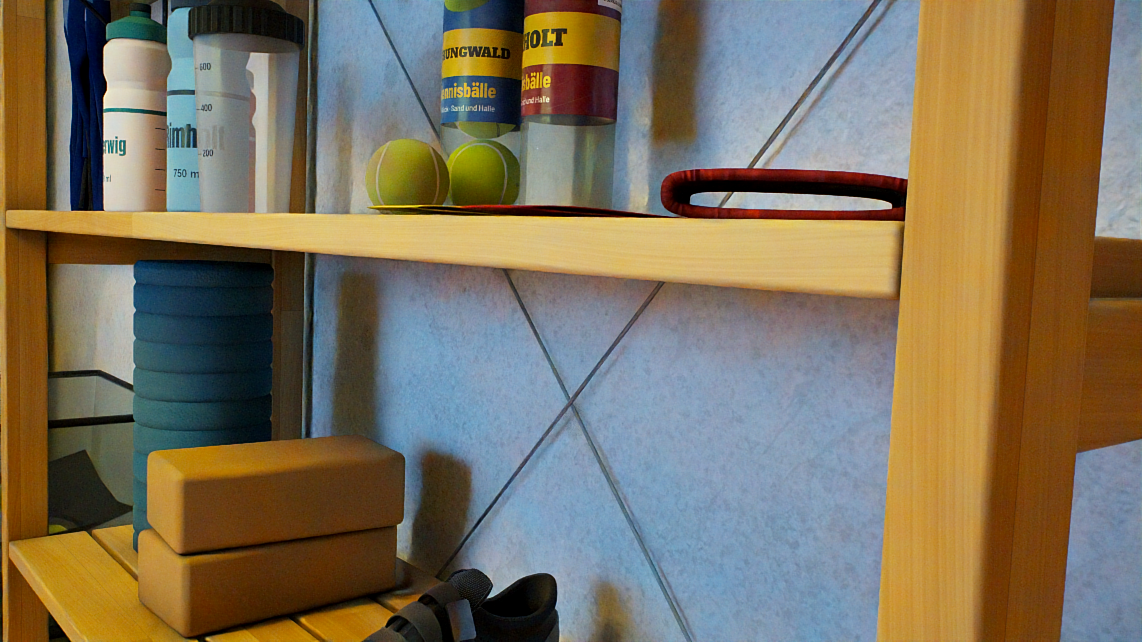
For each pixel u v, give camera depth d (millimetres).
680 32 825
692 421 825
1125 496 565
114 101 1091
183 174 927
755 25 763
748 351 777
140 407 1104
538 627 829
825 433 722
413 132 1160
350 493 991
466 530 1093
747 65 770
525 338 1001
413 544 1183
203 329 1083
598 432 918
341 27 1294
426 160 769
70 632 939
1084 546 583
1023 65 225
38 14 1135
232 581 928
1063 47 234
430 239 424
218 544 921
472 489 1082
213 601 918
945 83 238
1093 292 321
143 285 1093
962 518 237
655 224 318
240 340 1107
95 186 1987
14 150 1133
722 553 803
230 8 806
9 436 1157
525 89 757
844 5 701
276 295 1341
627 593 892
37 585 1047
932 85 240
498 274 1035
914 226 245
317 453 1006
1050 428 248
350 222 480
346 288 1301
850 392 705
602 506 916
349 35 1277
